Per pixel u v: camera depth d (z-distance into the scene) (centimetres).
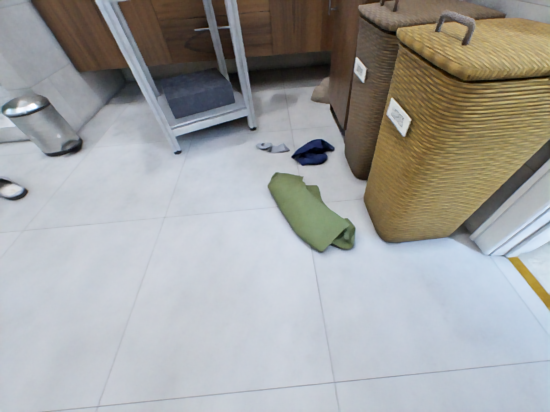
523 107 42.2
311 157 113.3
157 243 87.2
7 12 113.9
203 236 88.2
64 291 76.5
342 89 111.9
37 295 76.1
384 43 63.9
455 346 60.5
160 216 96.2
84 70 151.8
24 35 120.9
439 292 69.8
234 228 90.0
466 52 40.1
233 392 56.7
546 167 55.8
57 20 132.0
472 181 57.6
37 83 125.3
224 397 56.2
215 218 93.8
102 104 171.3
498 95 40.0
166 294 74.0
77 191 109.5
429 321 64.7
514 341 60.5
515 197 63.9
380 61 67.5
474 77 37.4
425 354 59.7
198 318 68.6
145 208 99.7
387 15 63.0
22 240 91.7
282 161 116.2
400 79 56.1
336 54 116.5
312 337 63.7
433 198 62.0
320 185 103.3
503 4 63.9
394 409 53.1
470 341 61.1
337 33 111.6
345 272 75.6
